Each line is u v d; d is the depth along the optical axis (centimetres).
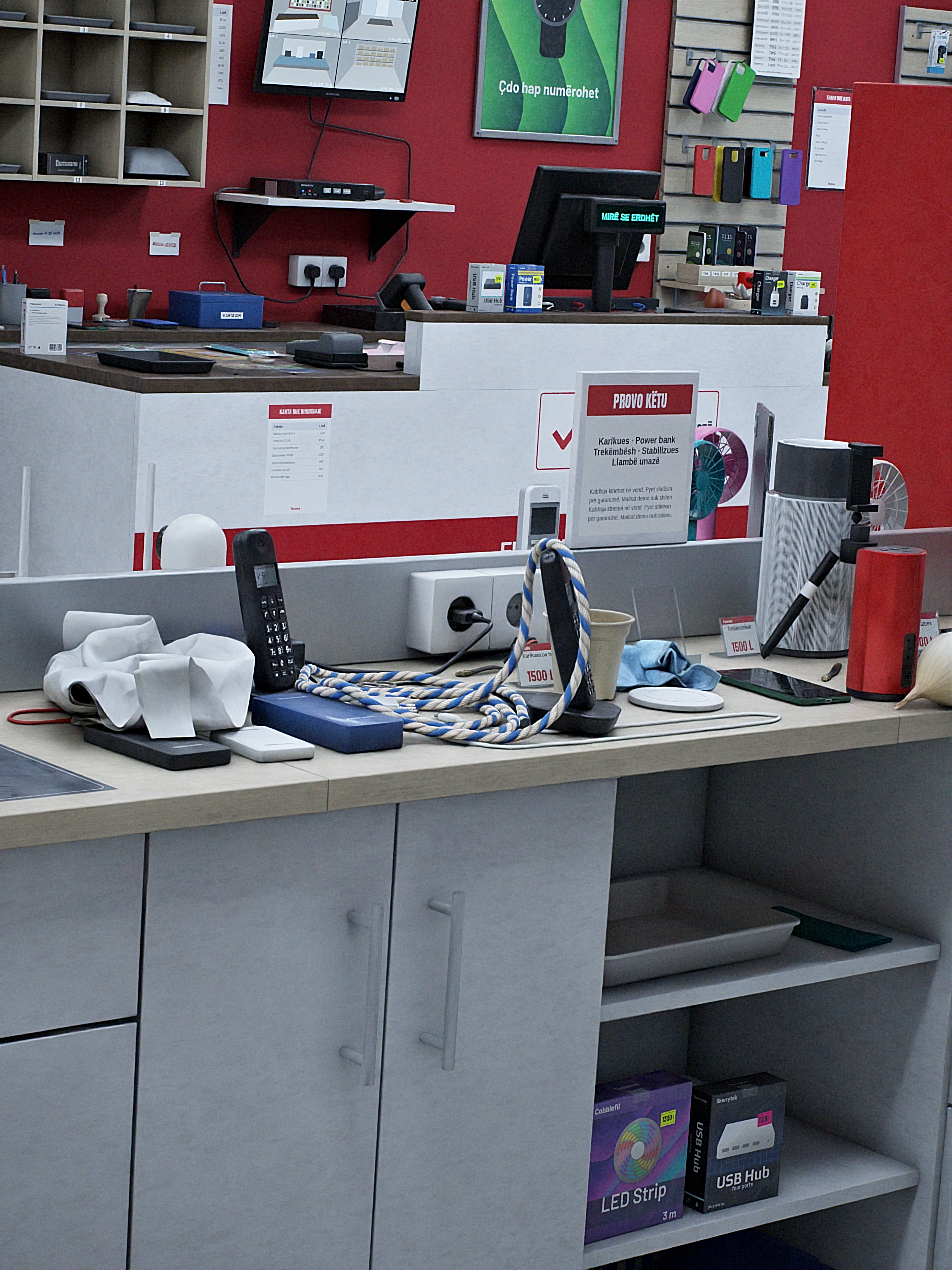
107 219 785.3
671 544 350.0
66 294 770.4
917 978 336.1
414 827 277.3
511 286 638.4
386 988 278.8
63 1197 259.4
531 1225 295.4
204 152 770.7
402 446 623.6
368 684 310.3
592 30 876.8
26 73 739.7
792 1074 352.2
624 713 305.3
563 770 284.8
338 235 832.8
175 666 272.0
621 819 352.3
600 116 884.2
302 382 604.6
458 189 856.5
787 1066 352.8
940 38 952.7
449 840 280.2
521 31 860.3
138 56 782.0
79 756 269.9
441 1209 287.5
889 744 337.2
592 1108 297.9
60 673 276.6
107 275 788.2
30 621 296.4
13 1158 255.5
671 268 910.3
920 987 335.8
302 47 801.7
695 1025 364.6
